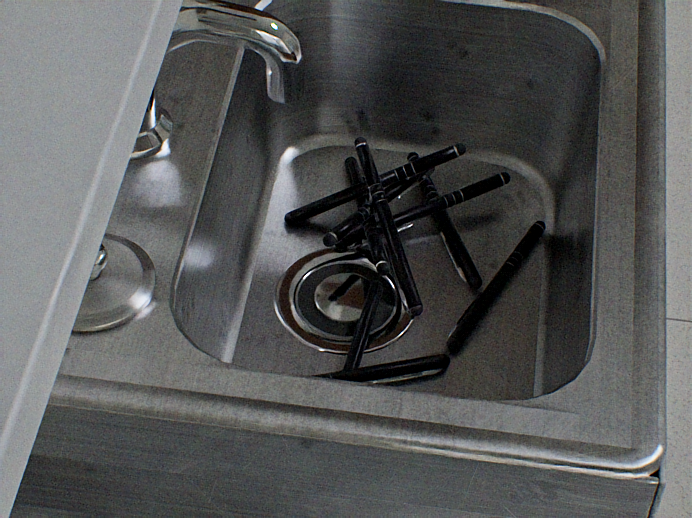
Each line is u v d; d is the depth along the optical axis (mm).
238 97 973
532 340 986
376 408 791
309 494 818
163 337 818
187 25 845
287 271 1016
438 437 778
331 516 830
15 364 307
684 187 2168
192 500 836
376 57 1058
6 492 298
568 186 1026
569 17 1012
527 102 1063
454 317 996
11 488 302
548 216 1059
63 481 840
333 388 798
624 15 1013
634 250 871
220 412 784
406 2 1027
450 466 780
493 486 788
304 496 820
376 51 1055
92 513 859
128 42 374
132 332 819
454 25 1033
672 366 1950
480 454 773
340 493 810
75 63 368
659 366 814
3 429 296
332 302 997
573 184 1005
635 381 808
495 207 1064
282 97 873
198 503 838
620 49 990
